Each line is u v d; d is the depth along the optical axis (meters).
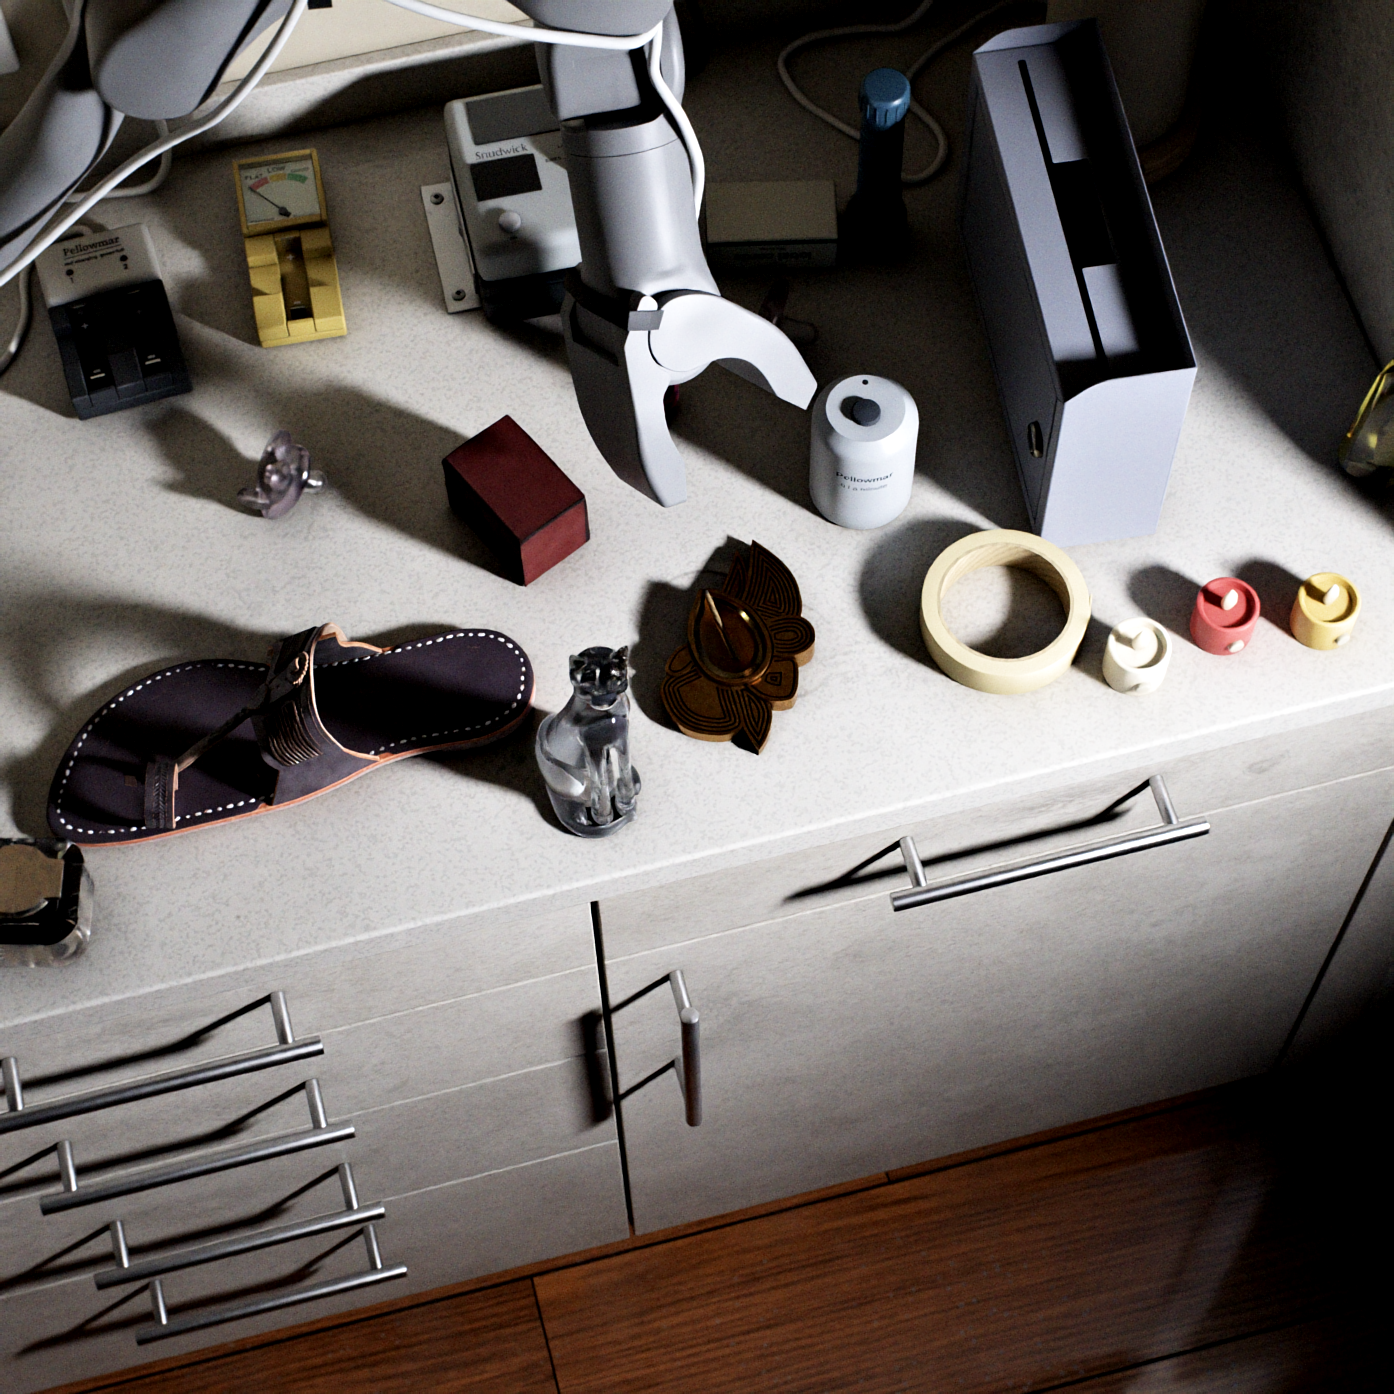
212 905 1.620
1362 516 1.732
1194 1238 2.415
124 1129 1.837
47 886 1.567
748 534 1.727
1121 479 1.662
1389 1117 2.462
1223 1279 2.399
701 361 1.555
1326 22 1.736
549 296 1.771
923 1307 2.390
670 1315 2.387
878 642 1.694
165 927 1.614
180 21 1.383
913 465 1.705
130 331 1.773
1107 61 1.665
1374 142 1.706
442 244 1.821
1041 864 1.742
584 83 1.485
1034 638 1.695
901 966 1.946
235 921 1.616
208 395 1.773
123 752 1.654
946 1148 2.342
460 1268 2.282
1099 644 1.693
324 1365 2.370
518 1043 1.886
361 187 1.843
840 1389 2.359
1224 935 2.063
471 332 1.793
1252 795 1.841
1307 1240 2.414
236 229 1.829
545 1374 2.366
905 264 1.815
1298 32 1.785
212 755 1.653
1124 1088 2.325
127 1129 1.839
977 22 1.897
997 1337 2.378
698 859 1.637
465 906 1.620
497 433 1.699
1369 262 1.759
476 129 1.775
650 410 1.551
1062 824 1.800
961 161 1.775
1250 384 1.774
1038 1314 2.387
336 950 1.617
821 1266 2.406
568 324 1.591
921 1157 2.345
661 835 1.639
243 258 1.819
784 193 1.800
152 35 1.386
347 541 1.726
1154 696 1.678
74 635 1.698
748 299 1.804
